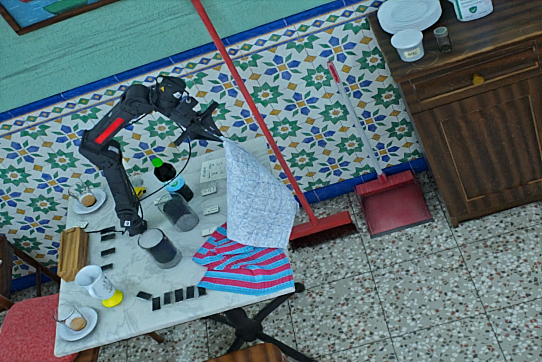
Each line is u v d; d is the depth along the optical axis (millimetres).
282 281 2128
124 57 2644
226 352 2823
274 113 2918
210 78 2757
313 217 3056
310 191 3263
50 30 2529
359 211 3203
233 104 2860
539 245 2809
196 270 2263
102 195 2622
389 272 2940
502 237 2885
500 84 2424
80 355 2556
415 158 3196
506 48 2299
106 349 3123
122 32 2567
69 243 2452
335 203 3278
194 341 3008
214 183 2504
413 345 2691
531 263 2768
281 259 2184
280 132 2994
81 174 3037
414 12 2462
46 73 2655
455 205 2847
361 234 3114
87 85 2702
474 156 2661
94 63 2647
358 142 3088
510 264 2793
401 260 2961
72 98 2751
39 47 2573
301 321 2912
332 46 2714
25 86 2686
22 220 3195
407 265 2935
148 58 2659
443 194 2792
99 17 2514
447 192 2786
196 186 2522
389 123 3028
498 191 2825
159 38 2602
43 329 2638
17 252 3193
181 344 3019
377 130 3049
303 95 2868
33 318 2690
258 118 2754
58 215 3198
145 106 2007
